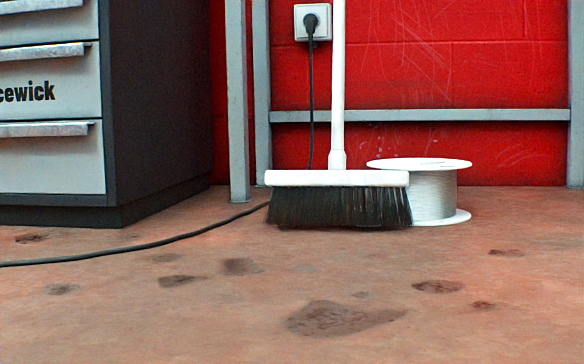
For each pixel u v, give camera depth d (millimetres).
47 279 876
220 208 1452
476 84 1680
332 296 788
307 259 975
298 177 1165
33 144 1215
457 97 1694
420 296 777
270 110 1782
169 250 1049
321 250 1031
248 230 1201
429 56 1693
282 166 1810
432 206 1231
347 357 597
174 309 747
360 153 1763
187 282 861
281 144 1802
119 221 1233
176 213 1398
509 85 1663
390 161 1336
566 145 1655
